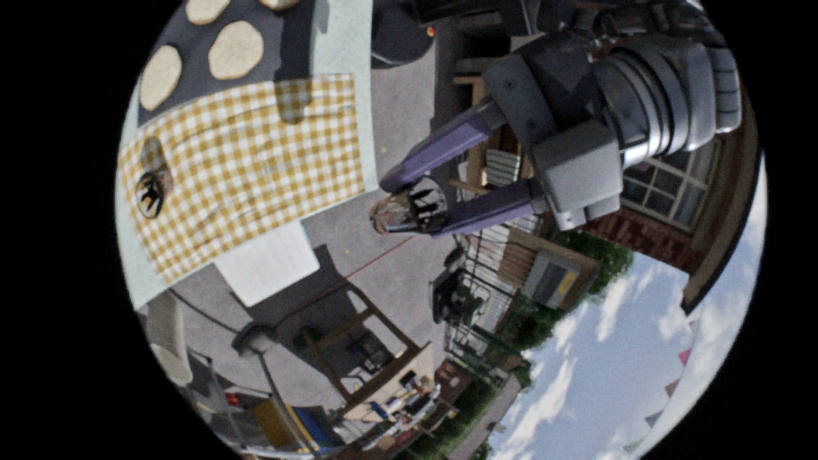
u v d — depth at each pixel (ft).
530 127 0.263
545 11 1.058
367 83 0.864
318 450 1.785
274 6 0.309
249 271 1.572
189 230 0.353
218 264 1.216
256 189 0.606
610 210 0.314
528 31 1.295
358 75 0.808
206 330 1.323
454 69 4.683
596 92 0.197
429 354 3.421
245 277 1.528
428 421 11.982
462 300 8.005
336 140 0.852
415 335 8.317
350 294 4.357
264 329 2.373
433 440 10.387
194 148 0.327
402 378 2.763
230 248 0.537
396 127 3.989
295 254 2.086
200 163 0.366
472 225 0.487
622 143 0.209
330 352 4.193
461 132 0.332
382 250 4.849
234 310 1.961
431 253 6.851
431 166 0.398
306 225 3.051
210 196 0.431
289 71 0.536
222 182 0.469
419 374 3.537
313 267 2.351
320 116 0.745
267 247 1.750
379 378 2.700
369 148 1.022
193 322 1.094
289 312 3.017
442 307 8.607
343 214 3.644
